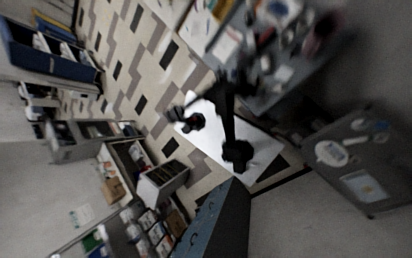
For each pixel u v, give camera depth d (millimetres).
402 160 595
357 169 675
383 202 643
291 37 572
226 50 772
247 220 1347
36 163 1763
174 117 625
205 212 1384
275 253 885
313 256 722
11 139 5218
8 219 1344
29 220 1428
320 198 1011
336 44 544
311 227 867
